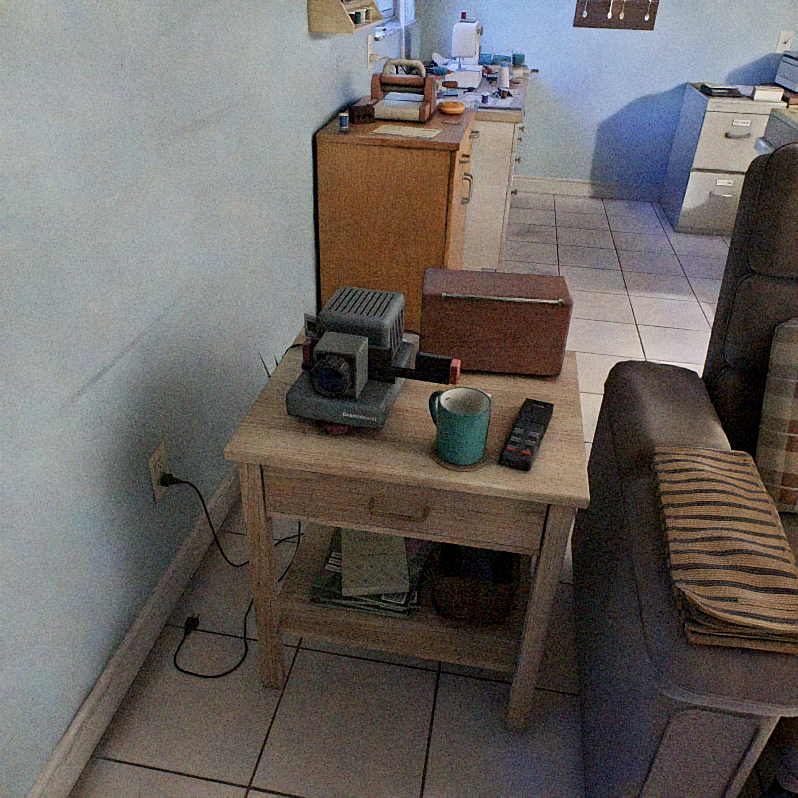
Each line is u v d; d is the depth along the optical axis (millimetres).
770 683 781
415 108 2426
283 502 1159
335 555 1483
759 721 832
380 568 1419
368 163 2279
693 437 1145
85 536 1223
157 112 1295
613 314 3036
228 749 1324
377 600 1381
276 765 1300
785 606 778
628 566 1059
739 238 1290
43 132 991
